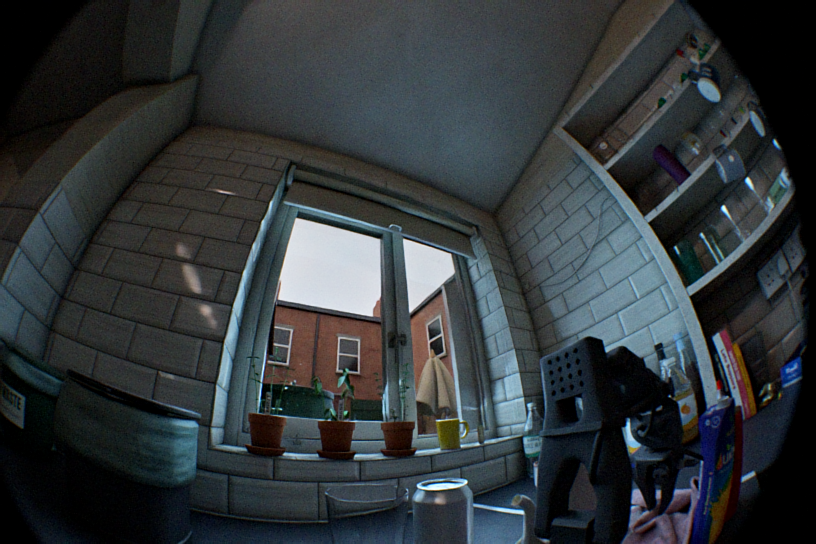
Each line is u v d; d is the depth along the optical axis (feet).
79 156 0.833
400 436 1.921
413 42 2.370
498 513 1.292
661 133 1.246
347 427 1.775
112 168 1.361
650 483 0.414
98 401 0.514
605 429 0.312
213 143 2.587
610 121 2.161
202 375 1.506
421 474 1.830
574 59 2.266
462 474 1.951
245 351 2.222
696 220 1.230
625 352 0.410
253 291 2.542
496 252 3.999
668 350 1.535
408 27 2.182
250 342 2.285
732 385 0.519
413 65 2.649
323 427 1.751
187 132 2.516
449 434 2.124
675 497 0.301
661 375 1.554
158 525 0.459
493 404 3.148
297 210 3.414
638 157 1.640
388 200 3.524
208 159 2.424
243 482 1.277
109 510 0.323
